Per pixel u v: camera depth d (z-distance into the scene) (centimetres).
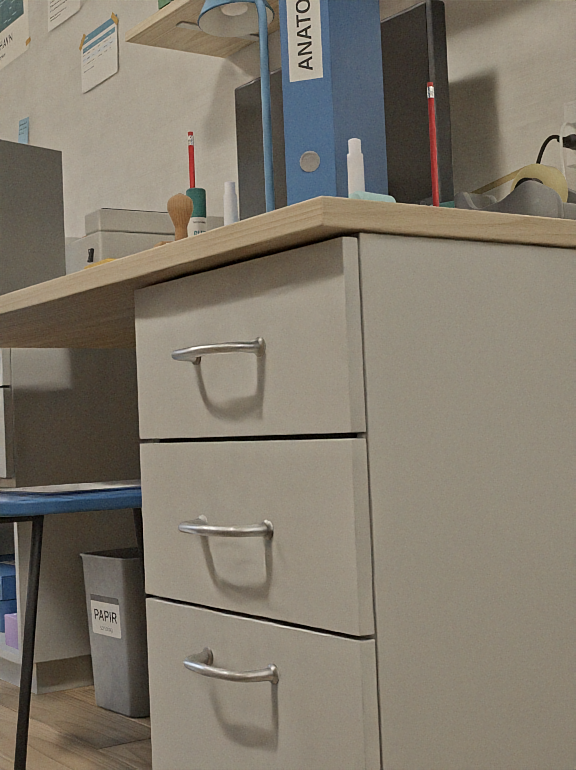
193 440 144.3
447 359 114.6
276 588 118.0
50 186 213.4
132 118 286.1
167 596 136.6
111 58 294.1
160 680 138.3
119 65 291.5
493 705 115.6
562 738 120.9
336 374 109.4
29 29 338.1
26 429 242.2
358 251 109.5
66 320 183.1
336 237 112.7
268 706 119.5
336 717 110.1
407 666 109.7
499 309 119.0
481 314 117.5
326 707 111.3
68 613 245.1
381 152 136.5
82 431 249.2
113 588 221.7
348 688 108.5
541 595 120.2
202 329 129.2
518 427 119.6
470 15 189.2
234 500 124.3
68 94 316.5
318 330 111.6
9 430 240.3
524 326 120.9
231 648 125.2
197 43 239.6
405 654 109.6
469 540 115.0
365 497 108.2
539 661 119.6
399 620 109.5
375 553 108.3
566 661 121.8
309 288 112.7
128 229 209.6
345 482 108.4
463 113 190.9
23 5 341.3
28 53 338.9
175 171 269.0
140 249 210.6
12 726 216.8
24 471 241.4
